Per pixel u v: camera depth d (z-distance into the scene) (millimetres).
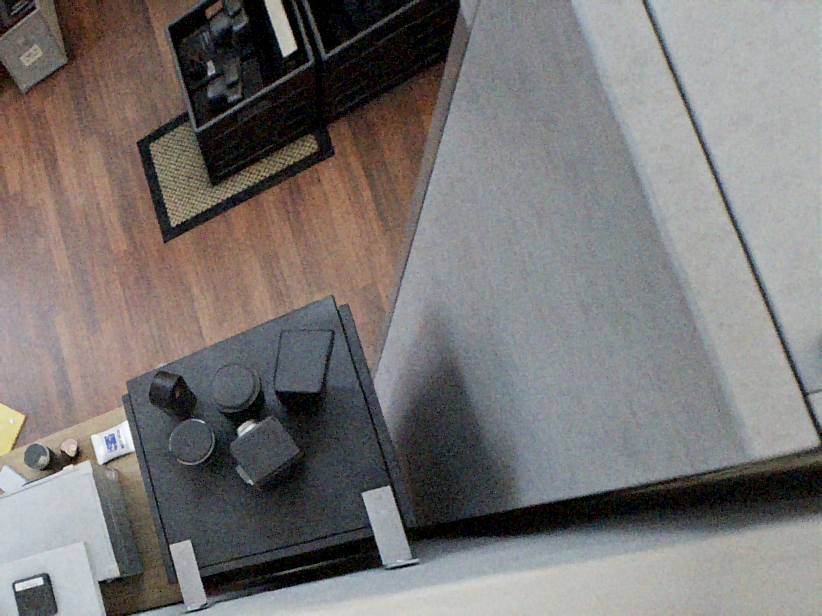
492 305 646
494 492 836
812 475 656
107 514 1231
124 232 2226
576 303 474
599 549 439
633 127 362
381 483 803
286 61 1664
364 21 1628
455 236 696
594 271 437
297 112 1815
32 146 2415
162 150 2151
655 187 357
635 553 372
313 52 1714
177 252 2131
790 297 332
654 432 422
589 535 574
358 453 816
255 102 1728
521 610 274
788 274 333
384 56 1681
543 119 445
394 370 1295
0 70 2487
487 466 833
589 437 518
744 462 347
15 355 2455
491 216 583
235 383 762
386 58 1690
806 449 331
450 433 980
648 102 359
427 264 835
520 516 1670
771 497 521
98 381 2278
